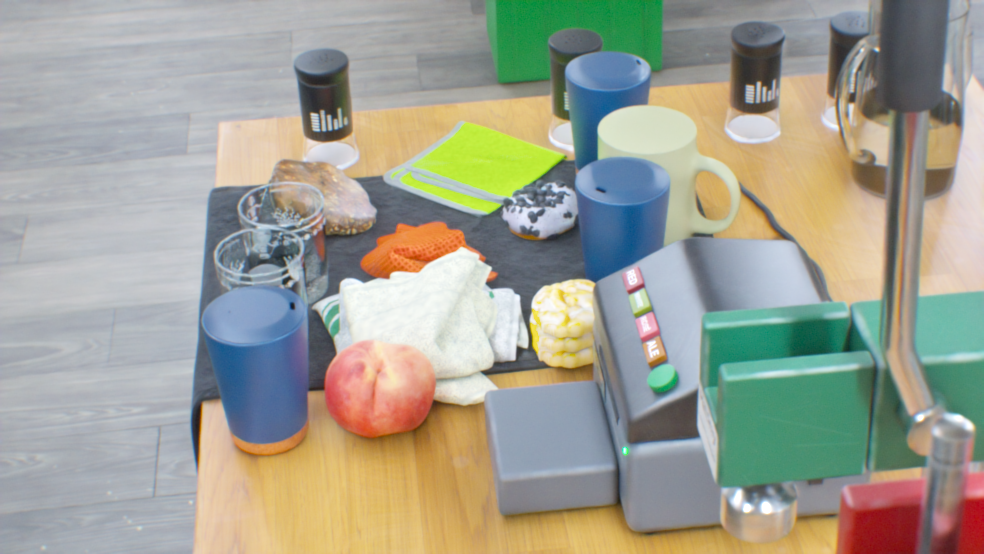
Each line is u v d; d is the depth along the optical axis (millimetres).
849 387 918
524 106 2057
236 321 1483
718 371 961
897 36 783
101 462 3038
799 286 1463
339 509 1483
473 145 1976
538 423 1490
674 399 1364
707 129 1998
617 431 1439
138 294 3460
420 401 1523
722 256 1490
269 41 4364
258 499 1497
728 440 928
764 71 1924
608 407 1485
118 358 3287
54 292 3476
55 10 4553
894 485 682
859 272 1751
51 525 2907
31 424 3131
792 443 934
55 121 4058
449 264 1626
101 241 3625
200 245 3600
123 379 3232
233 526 1470
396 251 1698
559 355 1622
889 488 680
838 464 946
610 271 1669
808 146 1959
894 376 895
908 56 786
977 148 1944
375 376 1522
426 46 4314
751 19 4379
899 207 836
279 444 1536
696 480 1405
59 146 3960
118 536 2880
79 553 2849
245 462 1538
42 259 3576
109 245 3611
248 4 4545
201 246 3597
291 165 1843
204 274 1792
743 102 1949
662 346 1408
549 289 1634
